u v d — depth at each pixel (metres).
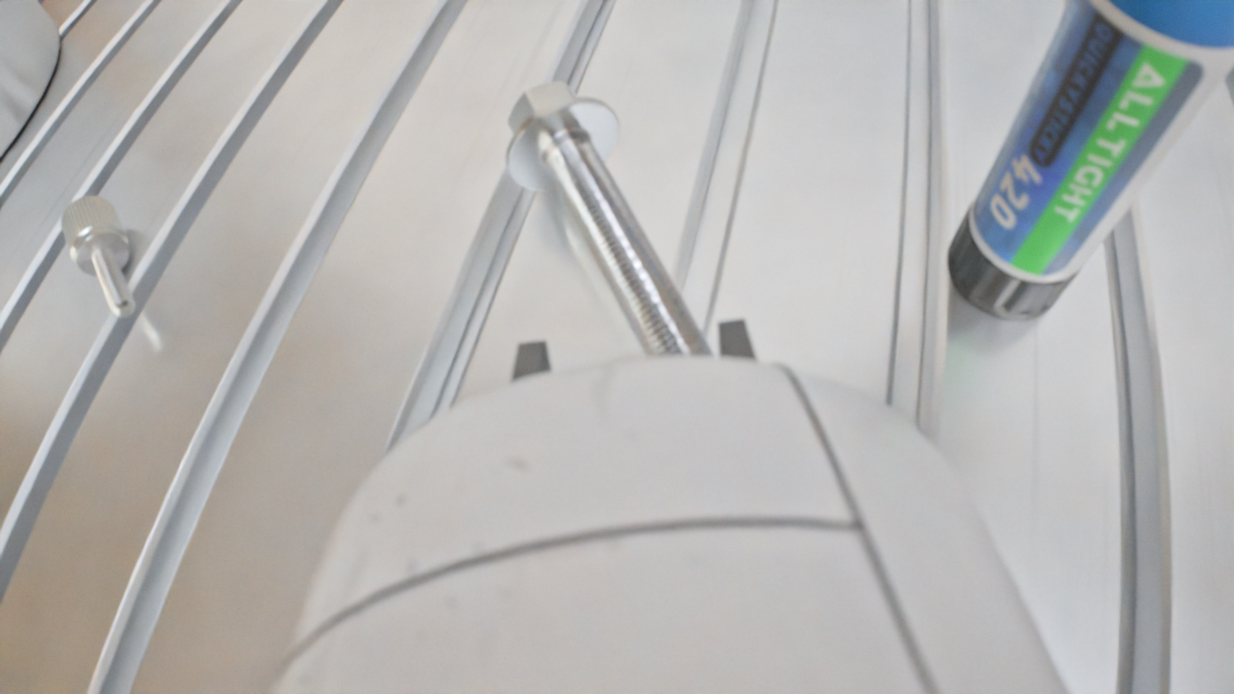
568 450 0.057
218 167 0.190
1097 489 0.115
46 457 0.148
